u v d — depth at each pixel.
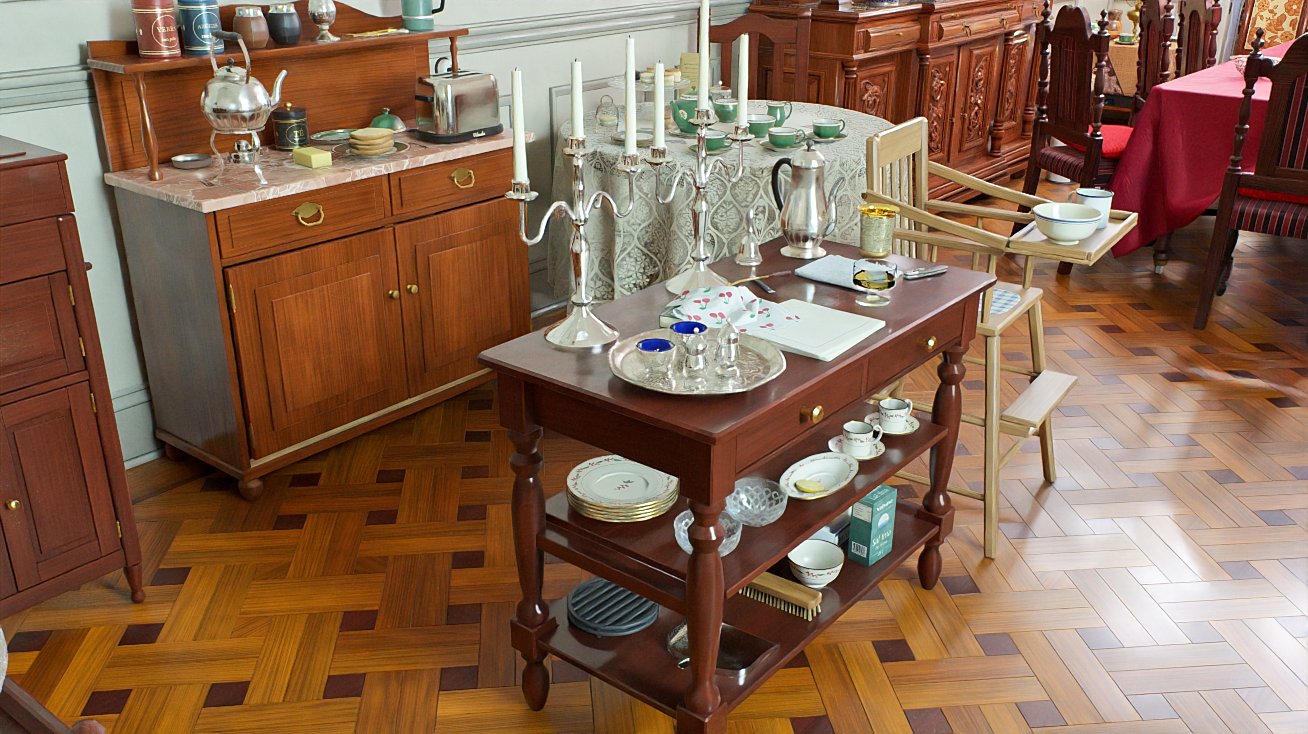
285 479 3.202
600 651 2.177
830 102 4.882
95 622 2.584
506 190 3.517
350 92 3.471
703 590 1.883
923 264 2.507
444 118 3.303
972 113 5.795
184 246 2.871
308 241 3.008
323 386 3.120
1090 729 2.274
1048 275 4.919
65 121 2.923
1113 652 2.502
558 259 4.067
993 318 2.783
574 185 1.983
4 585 2.394
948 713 2.313
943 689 2.382
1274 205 4.179
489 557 2.836
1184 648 2.518
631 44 1.995
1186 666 2.460
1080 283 4.821
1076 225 2.590
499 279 3.540
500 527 2.968
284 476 3.218
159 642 2.516
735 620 2.271
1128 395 3.763
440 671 2.427
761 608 2.309
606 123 3.955
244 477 3.027
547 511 2.177
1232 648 2.520
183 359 3.051
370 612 2.621
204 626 2.570
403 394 3.365
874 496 2.423
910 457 2.401
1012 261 5.102
